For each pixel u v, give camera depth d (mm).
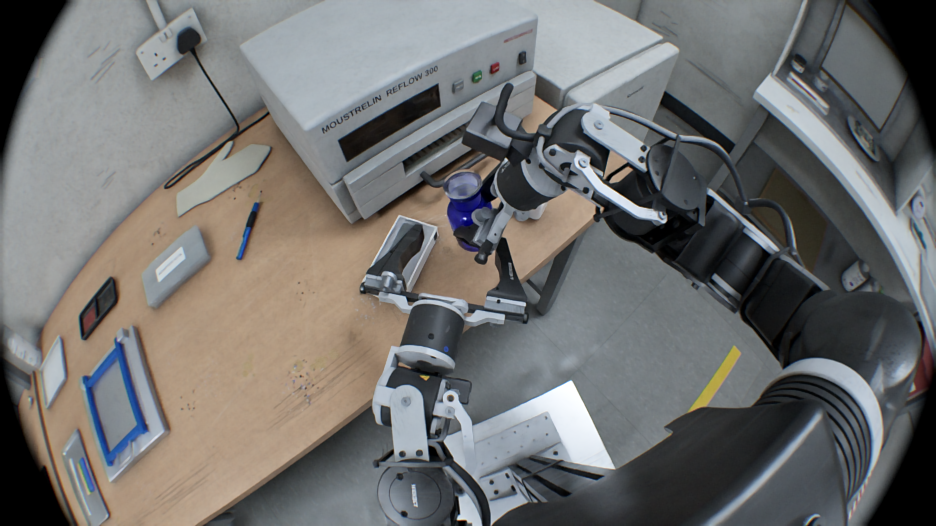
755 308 239
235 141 758
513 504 686
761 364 1228
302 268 598
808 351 143
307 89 459
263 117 783
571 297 1410
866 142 708
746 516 64
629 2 1490
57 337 509
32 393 431
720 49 1378
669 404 1199
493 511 681
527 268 585
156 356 524
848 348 118
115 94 479
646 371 1263
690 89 1692
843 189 1160
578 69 792
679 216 312
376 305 565
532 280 1273
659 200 282
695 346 1292
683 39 1518
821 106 811
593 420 1197
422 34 509
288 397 500
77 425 431
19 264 393
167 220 664
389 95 476
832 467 63
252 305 569
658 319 1352
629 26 909
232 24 599
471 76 552
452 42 493
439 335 346
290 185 682
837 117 800
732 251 319
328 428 480
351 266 596
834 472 61
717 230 293
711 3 1236
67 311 562
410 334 349
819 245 1211
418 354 339
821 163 1224
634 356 1292
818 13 710
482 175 672
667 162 286
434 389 315
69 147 437
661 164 282
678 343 1303
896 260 571
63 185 468
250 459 453
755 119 926
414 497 265
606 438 1164
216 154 744
